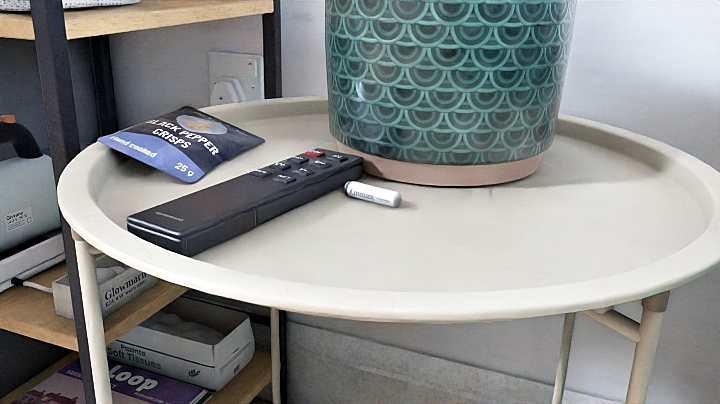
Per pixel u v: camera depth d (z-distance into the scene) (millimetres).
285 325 1012
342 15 503
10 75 870
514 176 529
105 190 488
